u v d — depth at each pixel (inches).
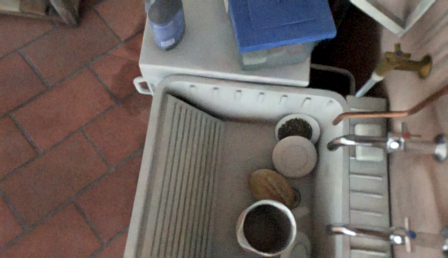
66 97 69.04
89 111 68.39
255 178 44.60
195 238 42.89
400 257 35.86
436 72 33.03
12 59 70.84
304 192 46.86
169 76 41.69
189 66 41.24
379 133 39.07
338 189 39.44
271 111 45.96
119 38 72.86
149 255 37.77
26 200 63.76
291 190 44.65
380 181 38.95
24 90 69.21
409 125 36.40
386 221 37.84
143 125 67.88
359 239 37.27
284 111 45.62
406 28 38.89
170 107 41.90
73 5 72.14
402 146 29.00
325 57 71.82
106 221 63.02
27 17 73.33
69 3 68.59
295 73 41.32
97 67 70.88
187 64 41.30
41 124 67.49
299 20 35.20
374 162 39.49
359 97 41.44
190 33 42.40
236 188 46.78
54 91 69.30
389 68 34.48
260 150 48.25
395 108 39.69
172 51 41.70
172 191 40.87
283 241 42.82
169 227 39.89
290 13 35.39
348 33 59.14
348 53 57.80
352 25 57.67
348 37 58.87
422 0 36.54
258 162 47.79
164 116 41.17
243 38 34.72
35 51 71.41
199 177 44.19
